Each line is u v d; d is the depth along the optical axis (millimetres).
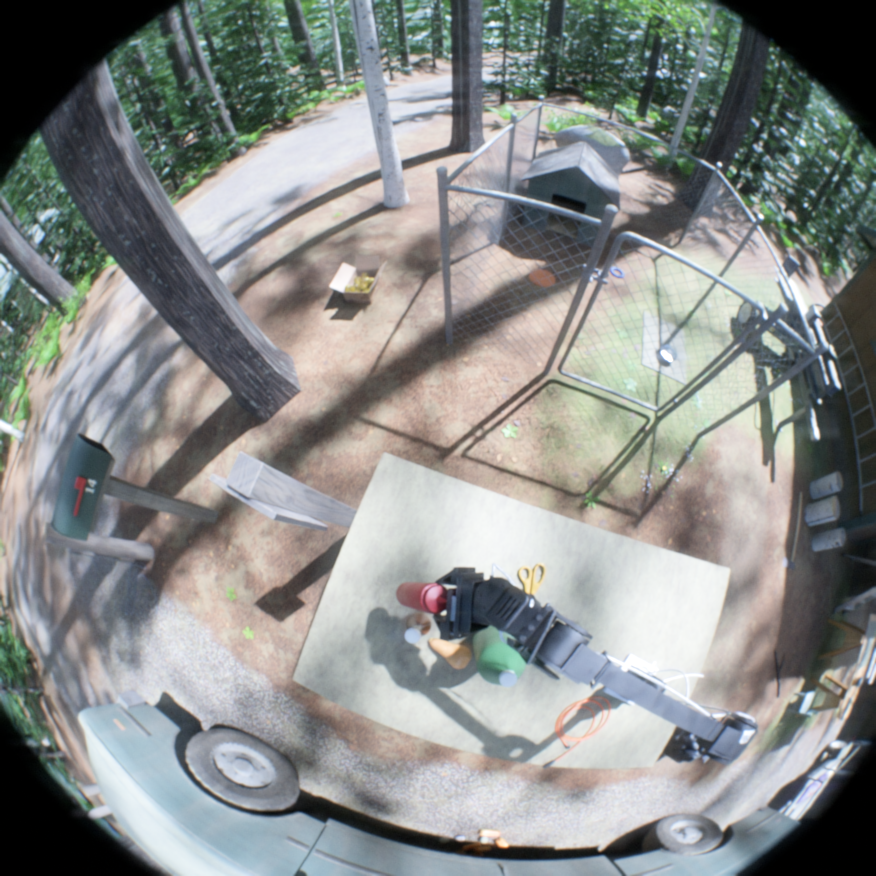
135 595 1674
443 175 1072
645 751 583
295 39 3394
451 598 458
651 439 2034
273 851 387
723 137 1811
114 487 1026
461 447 2054
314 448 2079
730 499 1850
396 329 2384
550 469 1989
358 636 782
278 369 2009
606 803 1084
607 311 2426
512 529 876
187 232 996
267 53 2816
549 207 1068
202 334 1341
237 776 871
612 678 309
